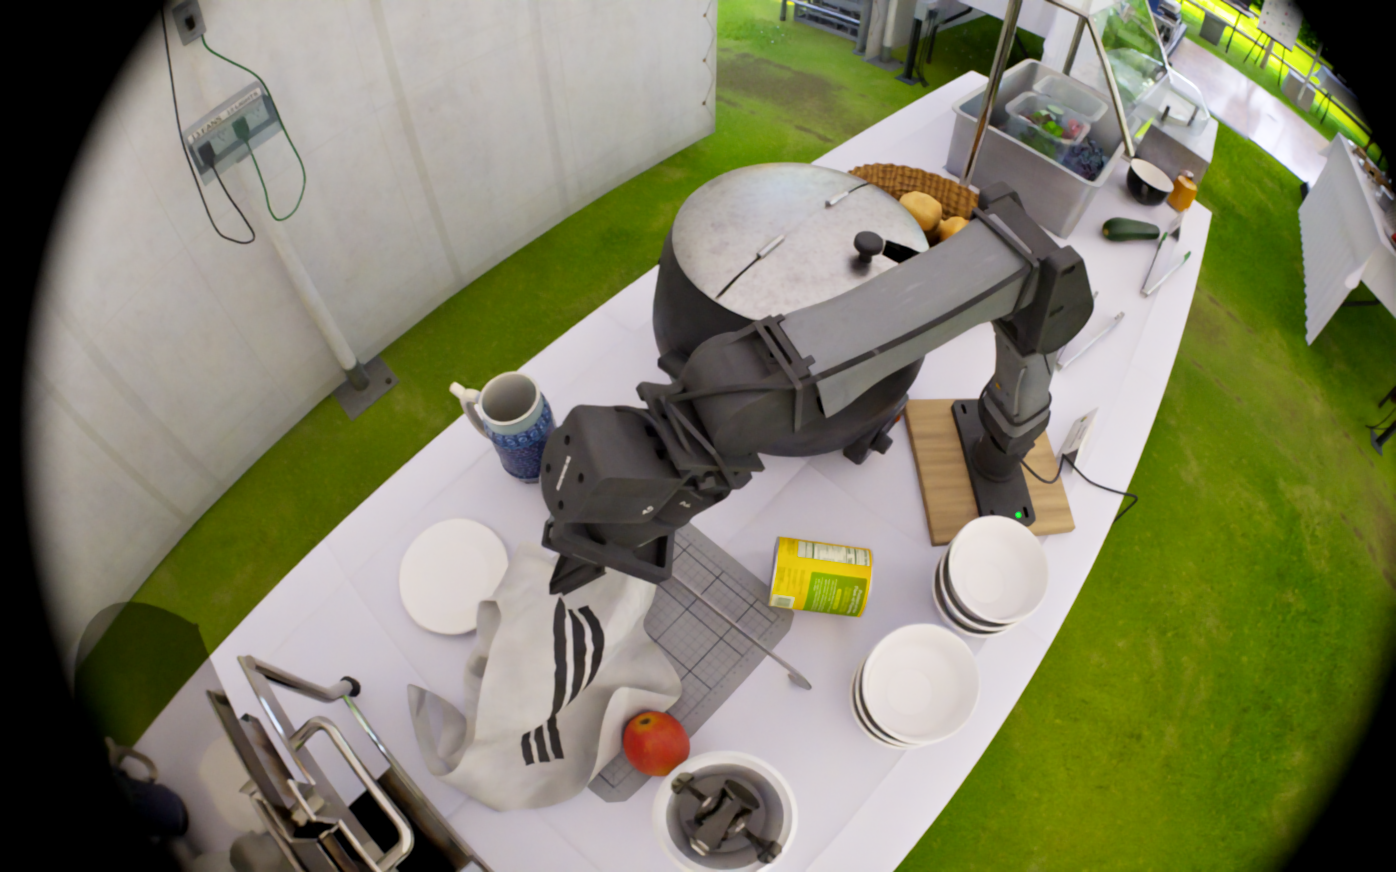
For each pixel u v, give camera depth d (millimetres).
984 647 669
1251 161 3099
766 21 3329
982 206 407
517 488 766
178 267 1064
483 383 1792
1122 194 1196
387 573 695
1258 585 1460
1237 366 1955
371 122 1324
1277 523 1577
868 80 2902
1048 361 519
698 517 754
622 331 905
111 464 1095
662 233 2153
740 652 665
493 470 778
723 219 641
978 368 888
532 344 1873
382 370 1807
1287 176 3131
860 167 1020
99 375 966
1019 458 704
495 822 548
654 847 547
